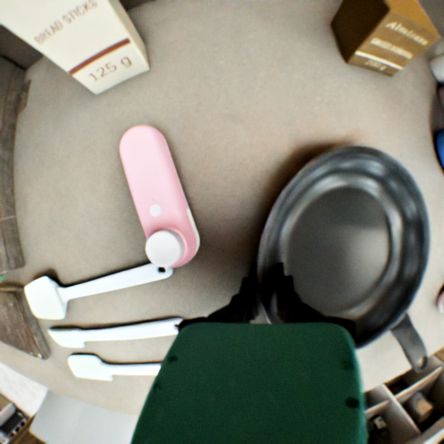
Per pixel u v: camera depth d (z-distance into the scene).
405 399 0.628
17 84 0.173
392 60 0.119
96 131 0.185
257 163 0.177
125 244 0.194
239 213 0.183
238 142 0.177
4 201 0.184
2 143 0.171
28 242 0.208
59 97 0.184
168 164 0.157
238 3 0.155
